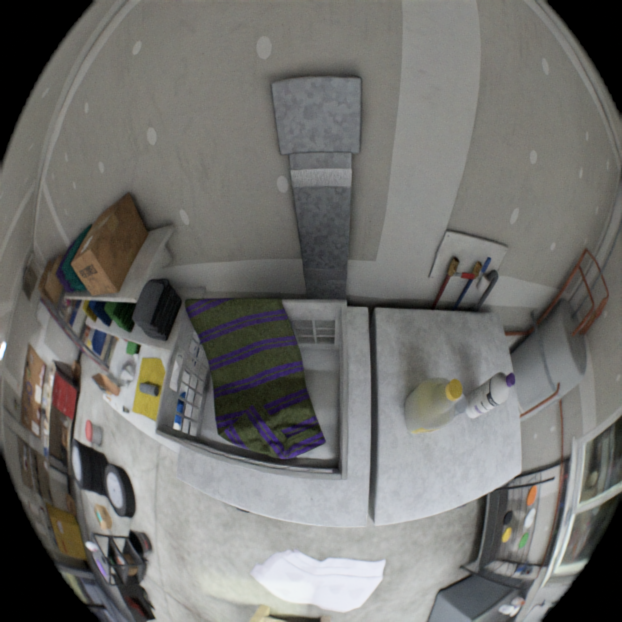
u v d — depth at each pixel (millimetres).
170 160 443
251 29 207
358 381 669
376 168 479
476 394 518
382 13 166
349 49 257
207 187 534
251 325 588
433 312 776
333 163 431
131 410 989
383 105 351
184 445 360
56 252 604
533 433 848
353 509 467
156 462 1497
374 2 145
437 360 677
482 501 1130
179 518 1205
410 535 1161
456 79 240
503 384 405
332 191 486
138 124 310
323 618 667
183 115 347
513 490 769
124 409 948
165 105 304
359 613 699
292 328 638
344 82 285
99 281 436
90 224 506
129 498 1046
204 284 890
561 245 415
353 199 557
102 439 1429
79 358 2063
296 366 648
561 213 320
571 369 393
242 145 446
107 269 417
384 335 744
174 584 603
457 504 409
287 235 672
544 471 525
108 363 1517
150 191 510
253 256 749
